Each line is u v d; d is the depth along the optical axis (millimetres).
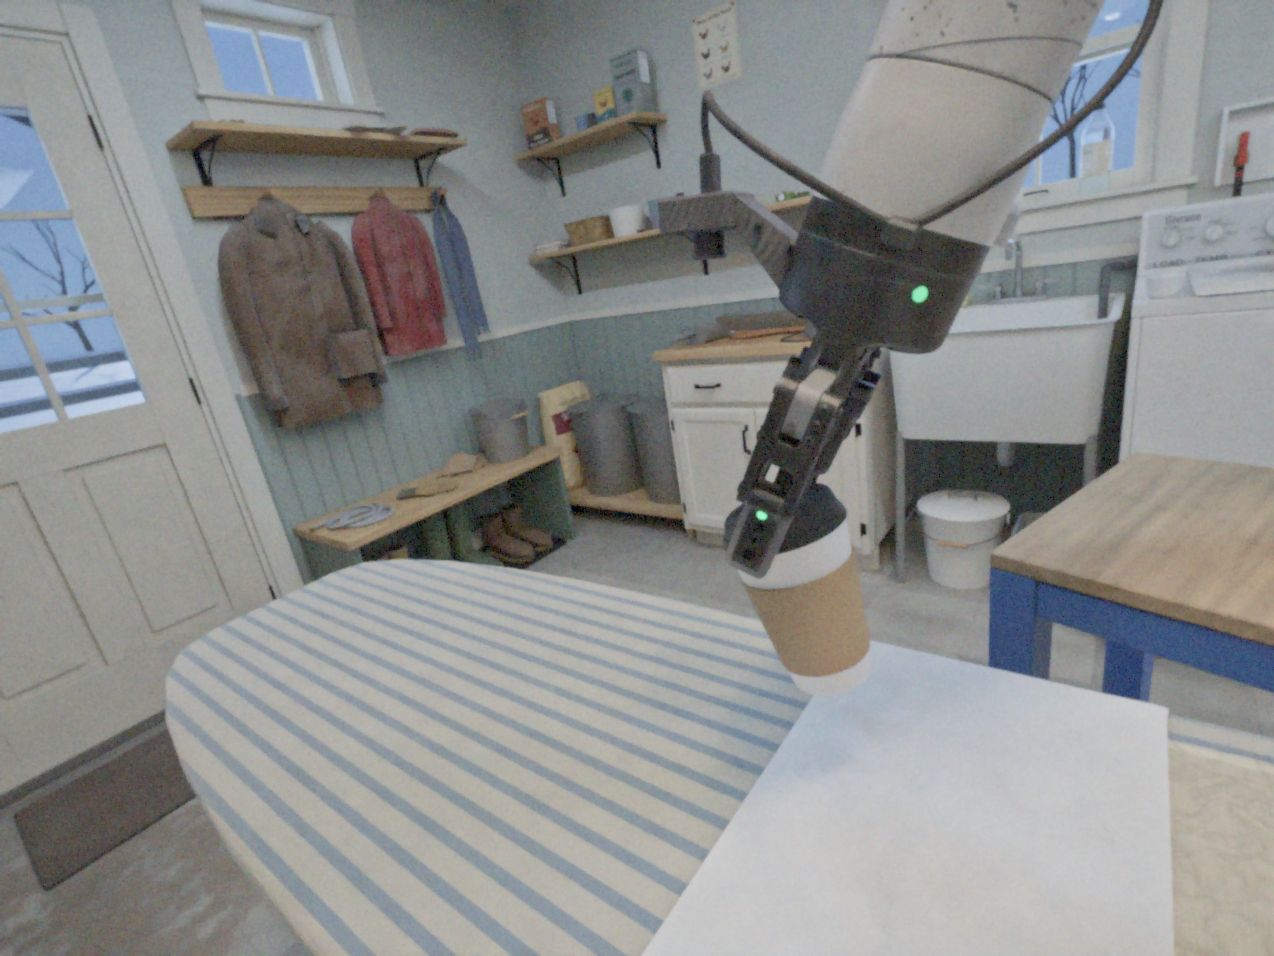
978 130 212
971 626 1879
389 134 2282
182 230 2026
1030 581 549
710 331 2406
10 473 1754
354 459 2532
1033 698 400
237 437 2178
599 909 314
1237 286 1323
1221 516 567
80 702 1909
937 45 209
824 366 259
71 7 1772
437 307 2644
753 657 490
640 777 392
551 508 3010
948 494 2090
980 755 364
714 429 2389
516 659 541
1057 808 325
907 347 250
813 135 2374
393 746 458
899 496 2068
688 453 2503
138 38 1905
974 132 213
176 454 2058
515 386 3164
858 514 2149
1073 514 615
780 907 299
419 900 335
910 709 409
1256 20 1636
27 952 1332
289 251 2136
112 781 1816
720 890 312
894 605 2049
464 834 372
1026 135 218
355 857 368
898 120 219
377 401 2490
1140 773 336
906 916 285
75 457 1861
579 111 2952
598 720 449
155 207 1953
